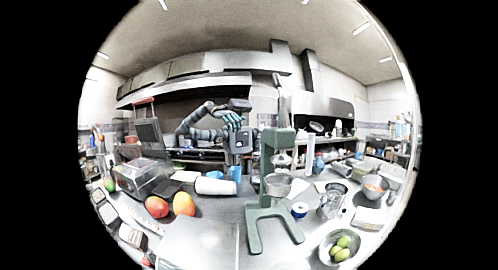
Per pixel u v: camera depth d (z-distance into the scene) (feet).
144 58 4.790
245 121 7.713
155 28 2.425
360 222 0.414
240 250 0.582
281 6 2.655
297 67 7.693
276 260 0.432
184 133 1.898
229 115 1.529
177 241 0.411
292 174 2.312
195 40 5.391
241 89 7.137
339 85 8.155
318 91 6.651
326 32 3.715
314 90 6.620
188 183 1.780
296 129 8.007
